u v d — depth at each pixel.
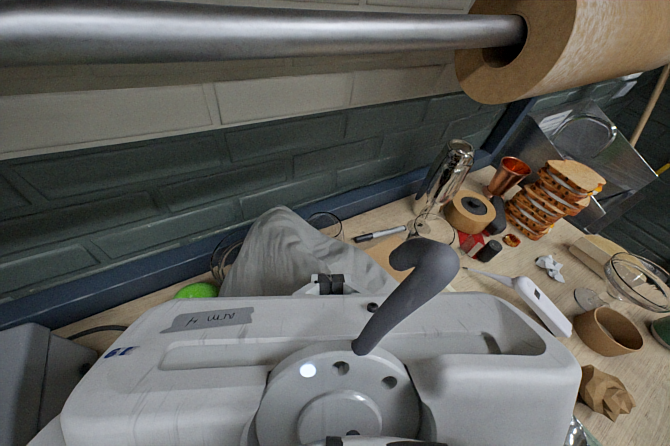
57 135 0.277
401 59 0.440
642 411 0.454
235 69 0.318
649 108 1.143
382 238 0.610
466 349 0.114
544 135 0.811
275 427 0.094
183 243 0.480
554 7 0.236
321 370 0.090
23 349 0.275
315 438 0.094
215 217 0.471
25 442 0.243
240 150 0.400
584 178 0.589
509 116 0.754
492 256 0.583
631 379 0.486
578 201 0.584
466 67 0.315
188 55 0.136
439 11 0.413
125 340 0.112
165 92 0.296
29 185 0.299
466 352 0.112
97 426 0.080
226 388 0.089
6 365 0.263
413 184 0.693
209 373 0.096
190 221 0.447
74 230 0.356
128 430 0.080
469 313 0.135
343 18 0.167
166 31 0.125
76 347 0.345
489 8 0.277
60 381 0.305
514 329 0.120
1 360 0.265
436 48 0.222
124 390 0.089
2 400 0.245
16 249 0.337
